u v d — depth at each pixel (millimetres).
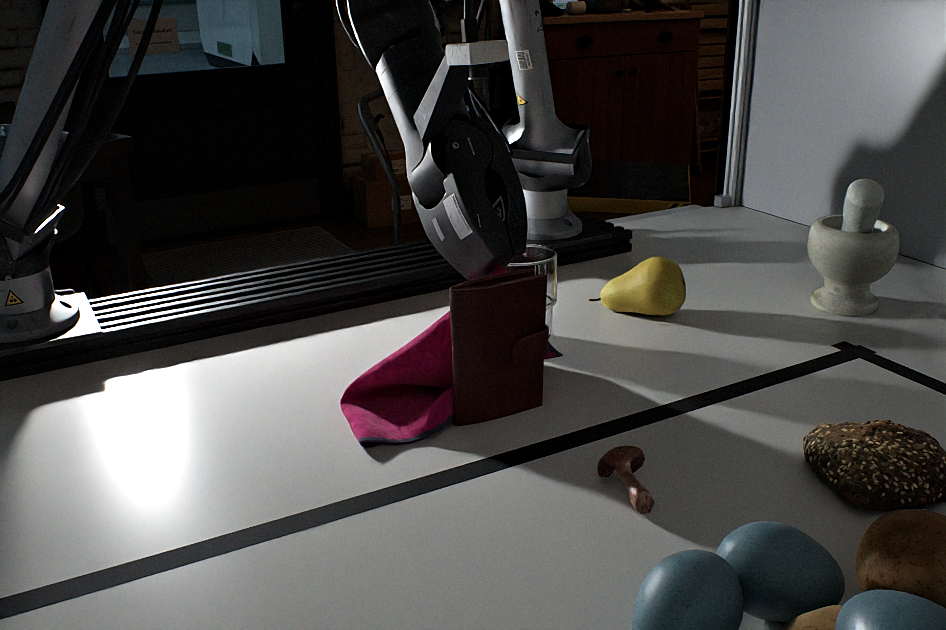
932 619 379
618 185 2427
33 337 872
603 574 588
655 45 4643
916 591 506
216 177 4169
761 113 1371
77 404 821
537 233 1155
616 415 792
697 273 1141
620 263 1181
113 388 852
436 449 741
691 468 708
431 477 701
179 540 626
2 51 3552
